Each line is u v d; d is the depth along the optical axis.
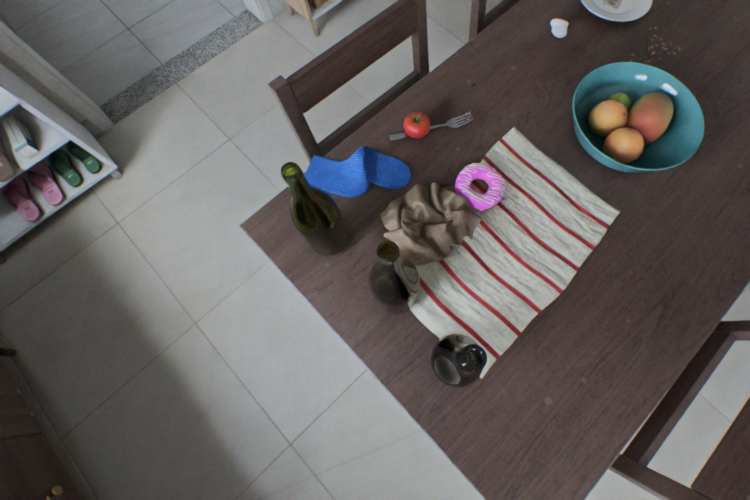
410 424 1.364
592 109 0.814
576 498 0.633
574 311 0.730
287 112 0.781
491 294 0.740
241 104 1.802
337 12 1.981
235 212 1.626
